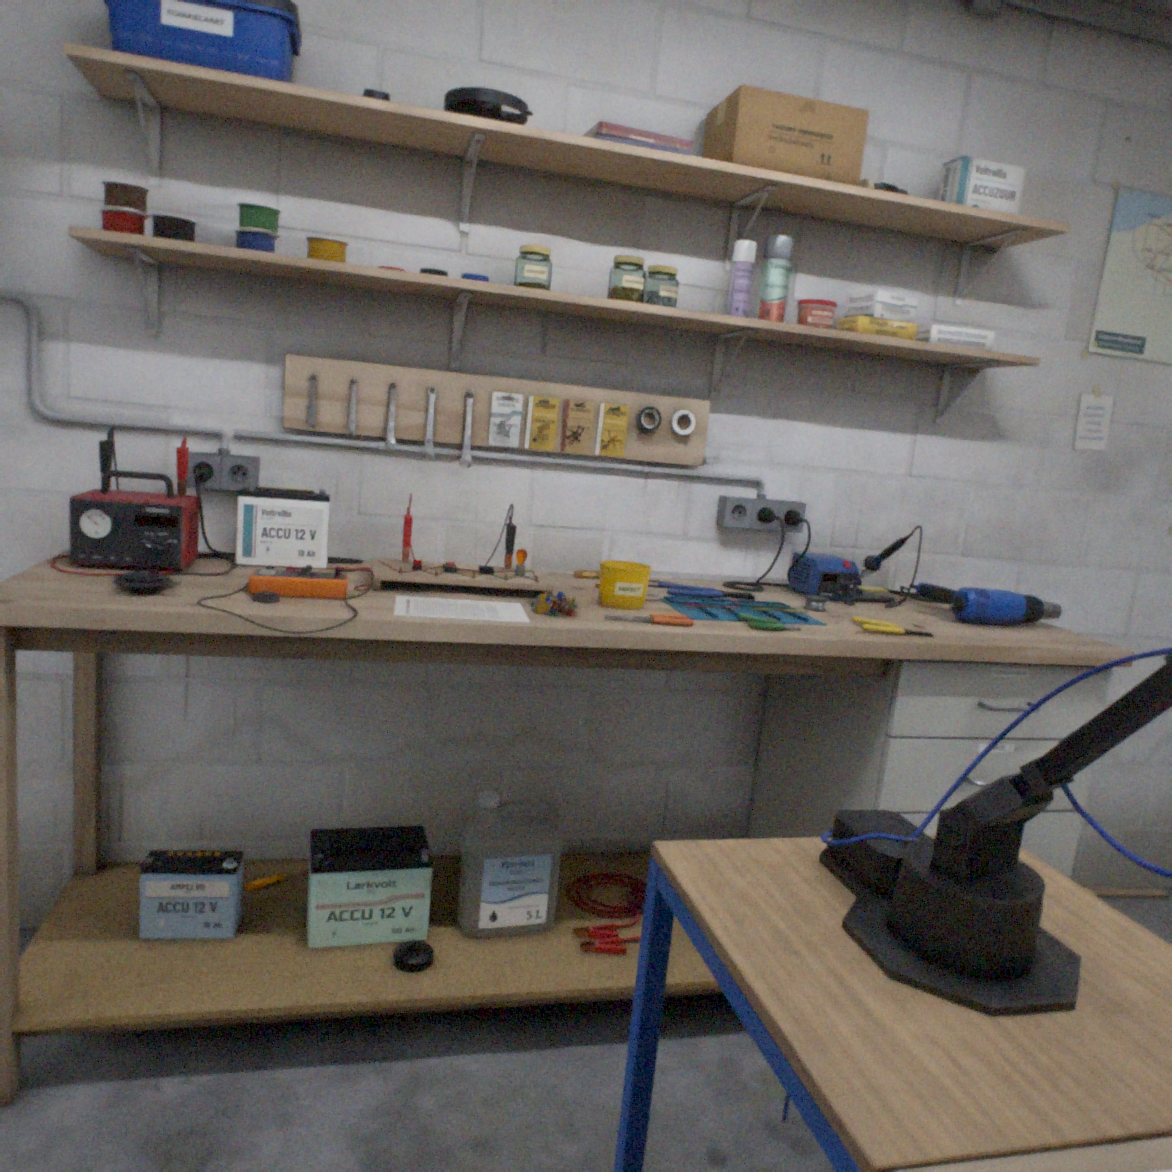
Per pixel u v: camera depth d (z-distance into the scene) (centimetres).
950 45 221.6
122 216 173.7
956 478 244.9
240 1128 158.8
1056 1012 78.3
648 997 104.4
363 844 193.0
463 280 184.4
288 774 217.6
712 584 226.5
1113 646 196.1
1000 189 214.9
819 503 236.8
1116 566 262.8
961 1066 70.1
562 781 234.6
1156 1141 58.3
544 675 227.9
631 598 182.9
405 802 225.8
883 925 88.2
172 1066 171.7
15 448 190.8
